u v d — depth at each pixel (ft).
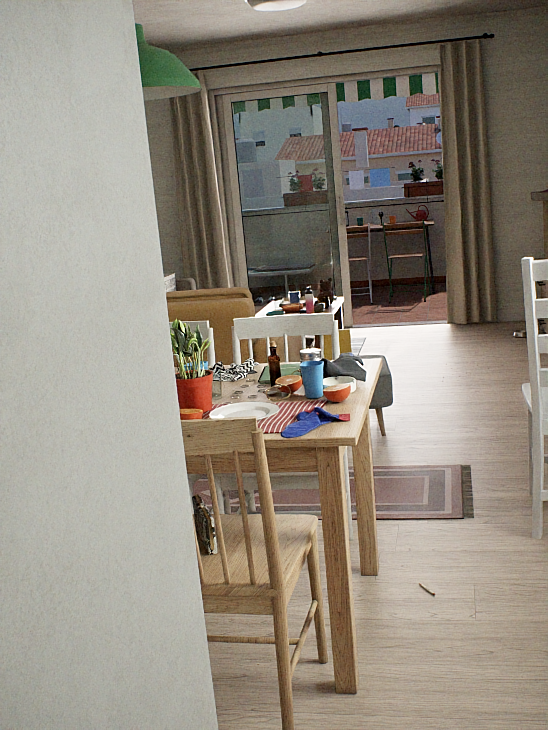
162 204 24.734
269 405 7.668
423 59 22.417
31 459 2.310
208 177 23.881
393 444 14.128
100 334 2.697
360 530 9.543
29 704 2.266
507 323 23.312
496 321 23.643
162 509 3.117
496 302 23.558
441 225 31.637
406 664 7.868
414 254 28.662
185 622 3.296
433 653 8.005
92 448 2.633
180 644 3.244
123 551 2.815
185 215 24.437
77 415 2.550
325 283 19.924
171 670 3.158
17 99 2.273
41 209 2.381
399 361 19.990
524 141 22.417
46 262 2.402
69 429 2.505
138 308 2.962
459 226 22.728
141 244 2.994
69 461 2.500
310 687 7.650
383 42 22.509
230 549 7.176
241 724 7.208
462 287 23.085
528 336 9.598
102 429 2.697
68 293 2.514
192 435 6.075
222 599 6.574
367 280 32.628
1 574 2.165
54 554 2.409
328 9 19.562
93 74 2.678
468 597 8.975
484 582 9.261
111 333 2.768
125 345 2.862
